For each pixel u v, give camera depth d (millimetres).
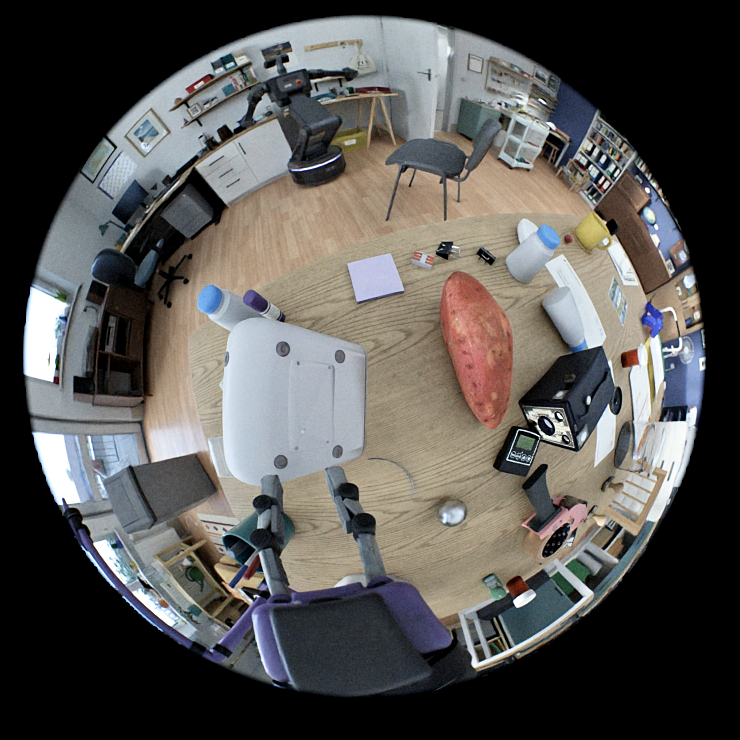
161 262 1545
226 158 886
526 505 198
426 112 798
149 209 804
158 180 726
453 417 244
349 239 1160
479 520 208
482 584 166
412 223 1136
